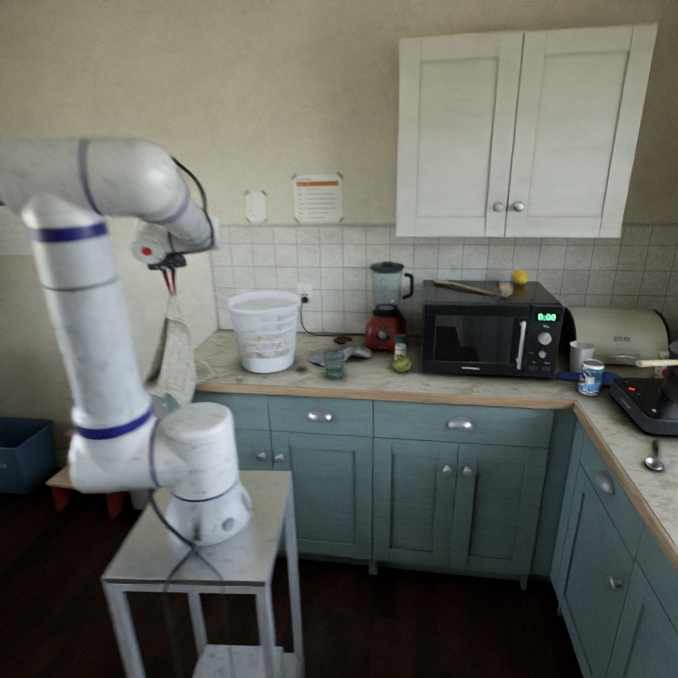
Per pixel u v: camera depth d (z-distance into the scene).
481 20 1.803
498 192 1.707
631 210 1.952
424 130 1.679
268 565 1.035
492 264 2.104
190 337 1.750
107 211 0.848
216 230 1.396
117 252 2.352
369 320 2.083
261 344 1.873
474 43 1.561
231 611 1.913
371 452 1.834
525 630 1.811
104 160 0.796
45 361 2.643
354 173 2.061
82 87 2.103
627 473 1.245
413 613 1.888
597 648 1.458
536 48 1.541
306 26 1.895
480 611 1.891
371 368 1.913
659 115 1.824
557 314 1.685
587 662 1.520
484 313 1.723
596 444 1.421
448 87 1.623
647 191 1.920
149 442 1.038
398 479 1.868
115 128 2.144
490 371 1.796
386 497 1.896
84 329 0.903
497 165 1.677
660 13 1.717
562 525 1.791
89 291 0.883
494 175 1.689
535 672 1.662
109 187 0.807
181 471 1.040
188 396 1.789
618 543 1.322
